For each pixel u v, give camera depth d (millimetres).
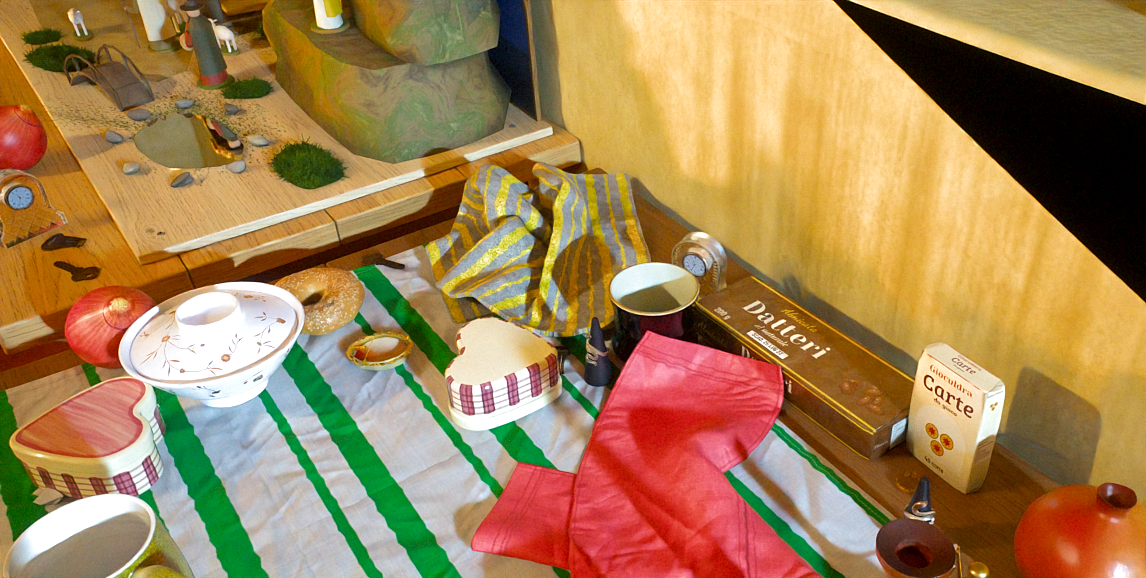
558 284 967
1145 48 670
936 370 735
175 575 532
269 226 1105
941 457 764
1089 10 725
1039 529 656
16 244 1091
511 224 1000
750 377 857
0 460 831
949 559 481
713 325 894
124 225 1092
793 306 901
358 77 1160
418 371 897
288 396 878
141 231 1082
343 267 1036
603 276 996
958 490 764
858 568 708
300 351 927
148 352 833
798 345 856
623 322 857
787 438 811
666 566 700
